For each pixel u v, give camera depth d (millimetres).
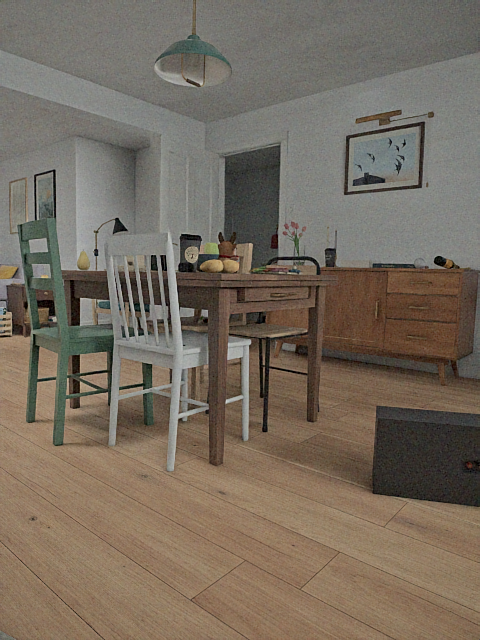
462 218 3338
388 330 3305
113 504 1444
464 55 3238
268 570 1136
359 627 950
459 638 919
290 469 1736
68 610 980
